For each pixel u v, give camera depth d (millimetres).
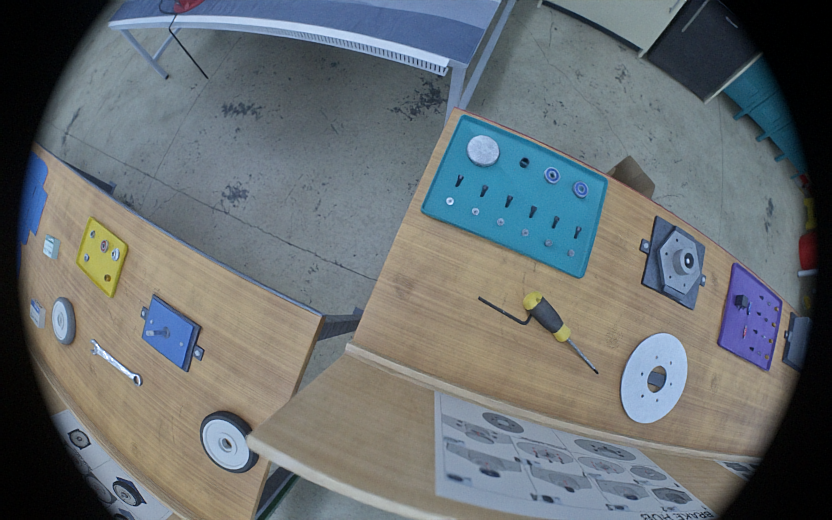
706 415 557
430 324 594
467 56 870
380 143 1595
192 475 540
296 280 1504
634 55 1713
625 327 591
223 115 1629
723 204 1571
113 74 1728
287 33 920
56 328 552
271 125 1614
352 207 1550
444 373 582
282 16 902
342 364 501
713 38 1151
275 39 1704
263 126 1614
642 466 427
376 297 600
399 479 257
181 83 1675
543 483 318
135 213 625
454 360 585
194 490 534
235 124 1619
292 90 1644
